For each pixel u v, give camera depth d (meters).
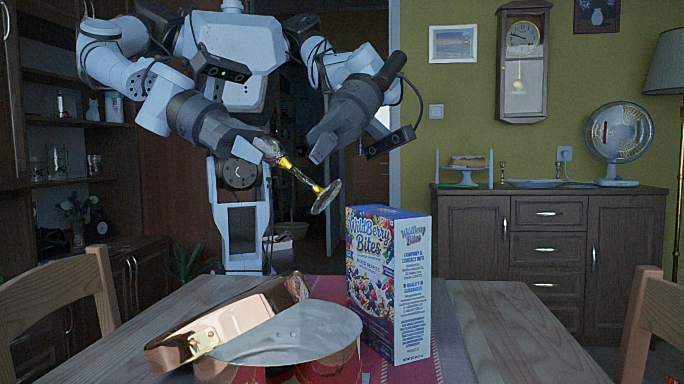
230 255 1.332
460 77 2.642
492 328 0.734
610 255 2.242
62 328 1.748
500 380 0.572
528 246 2.280
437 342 0.681
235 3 1.248
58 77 2.261
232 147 0.771
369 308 0.661
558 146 2.610
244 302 0.499
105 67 0.890
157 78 0.839
